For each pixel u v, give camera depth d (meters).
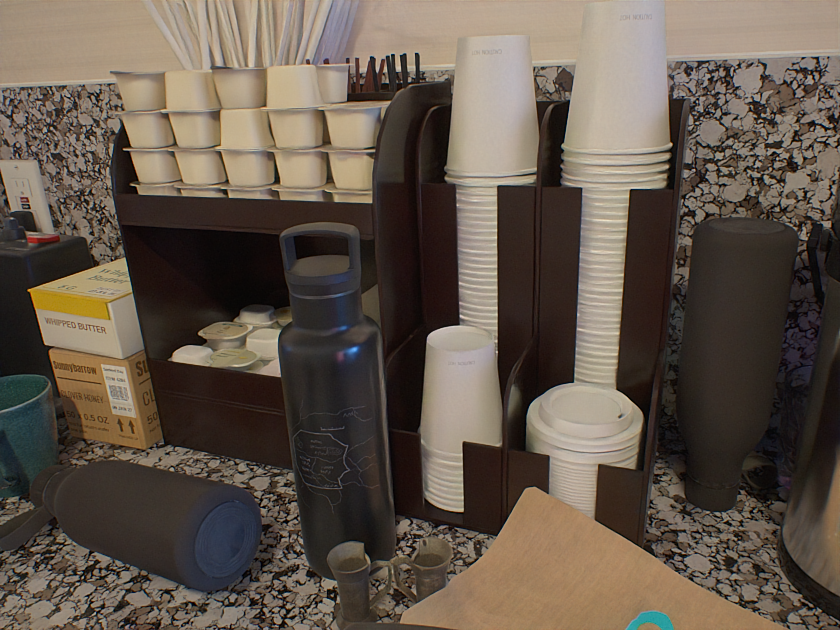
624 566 0.500
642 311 0.543
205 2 0.702
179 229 0.693
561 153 0.605
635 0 0.491
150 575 0.523
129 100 0.588
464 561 0.524
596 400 0.547
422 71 0.657
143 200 0.602
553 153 0.572
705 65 0.566
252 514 0.482
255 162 0.564
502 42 0.536
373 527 0.495
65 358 0.686
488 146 0.557
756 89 0.559
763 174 0.579
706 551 0.524
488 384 0.547
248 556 0.480
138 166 0.611
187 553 0.439
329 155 0.537
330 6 0.621
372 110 0.518
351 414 0.456
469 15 0.640
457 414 0.545
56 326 0.684
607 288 0.559
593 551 0.508
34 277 0.718
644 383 0.564
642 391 0.567
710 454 0.542
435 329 0.620
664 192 0.505
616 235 0.542
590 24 0.511
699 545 0.530
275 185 0.578
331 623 0.471
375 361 0.460
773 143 0.568
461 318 0.622
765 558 0.514
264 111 0.565
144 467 0.525
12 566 0.538
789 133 0.561
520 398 0.543
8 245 0.740
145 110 0.589
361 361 0.448
